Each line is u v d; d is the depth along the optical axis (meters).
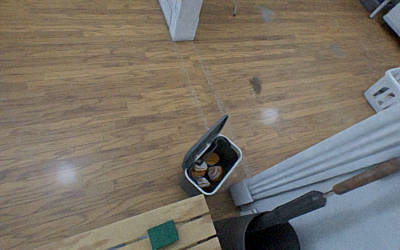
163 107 1.347
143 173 1.135
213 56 1.664
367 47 2.318
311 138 1.535
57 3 1.513
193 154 0.951
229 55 1.714
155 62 1.493
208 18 1.860
